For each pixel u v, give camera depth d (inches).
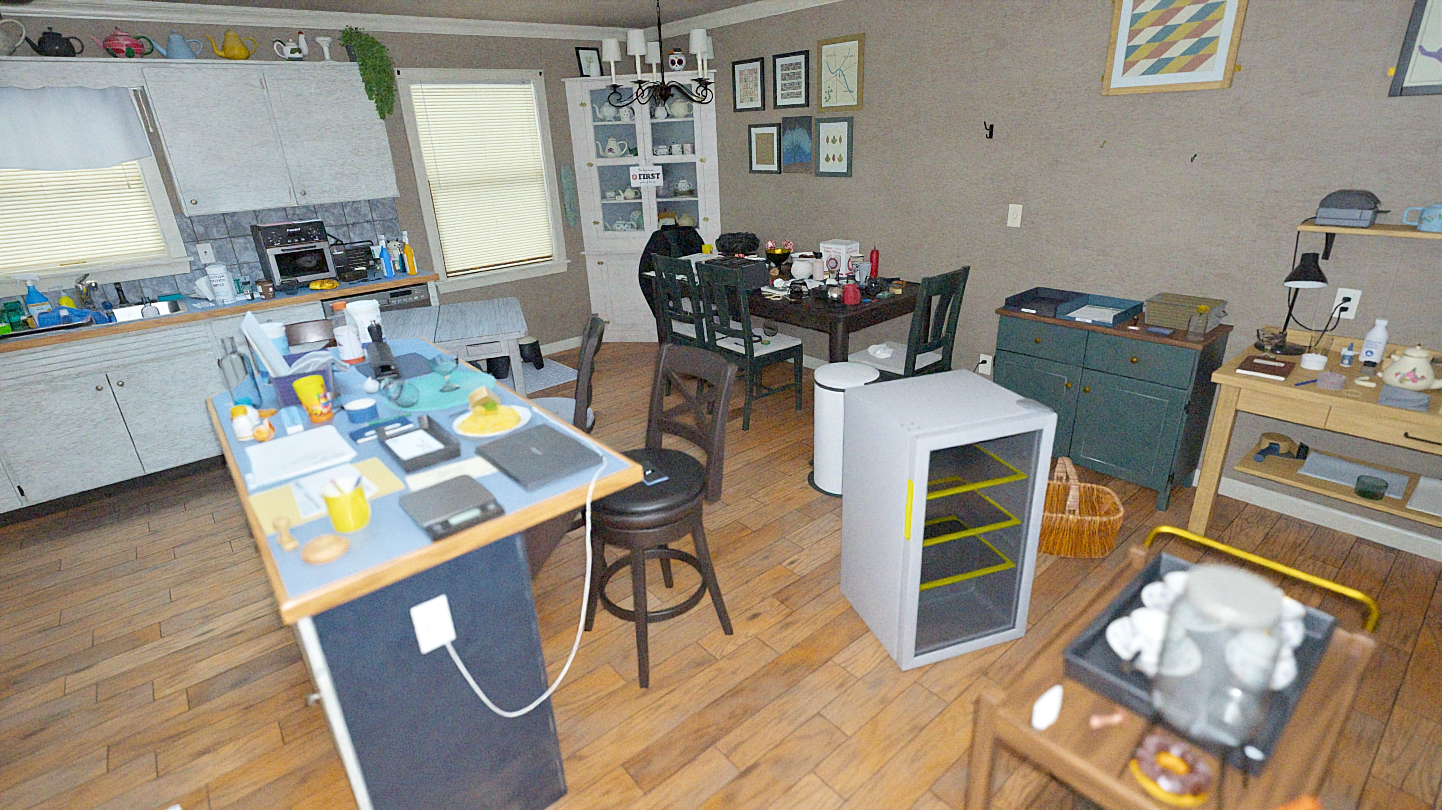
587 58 207.17
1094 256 132.34
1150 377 116.16
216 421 84.12
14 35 133.41
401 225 186.71
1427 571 103.13
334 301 158.70
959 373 95.40
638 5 174.26
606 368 208.65
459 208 195.94
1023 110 135.21
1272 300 112.87
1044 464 83.46
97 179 146.59
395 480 66.97
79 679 94.58
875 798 72.71
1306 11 100.60
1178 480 121.39
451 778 64.43
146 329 138.95
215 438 150.66
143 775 79.52
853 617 99.31
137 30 144.18
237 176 151.01
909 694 85.61
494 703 65.41
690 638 96.74
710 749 79.37
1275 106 106.09
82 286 145.17
